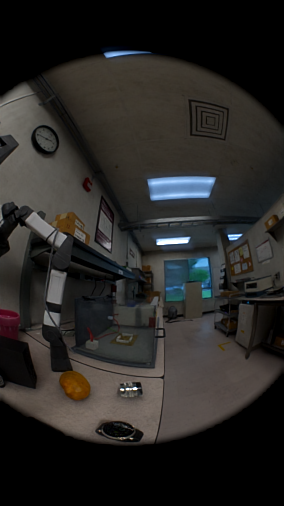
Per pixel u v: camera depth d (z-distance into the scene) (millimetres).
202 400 283
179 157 1230
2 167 312
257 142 479
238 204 1851
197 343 1614
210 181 1510
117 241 2248
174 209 2377
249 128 373
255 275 1443
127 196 2077
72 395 95
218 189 1632
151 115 722
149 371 255
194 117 622
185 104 495
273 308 727
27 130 352
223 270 2665
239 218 1716
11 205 321
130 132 956
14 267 473
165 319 3821
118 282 2133
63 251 376
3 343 108
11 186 417
